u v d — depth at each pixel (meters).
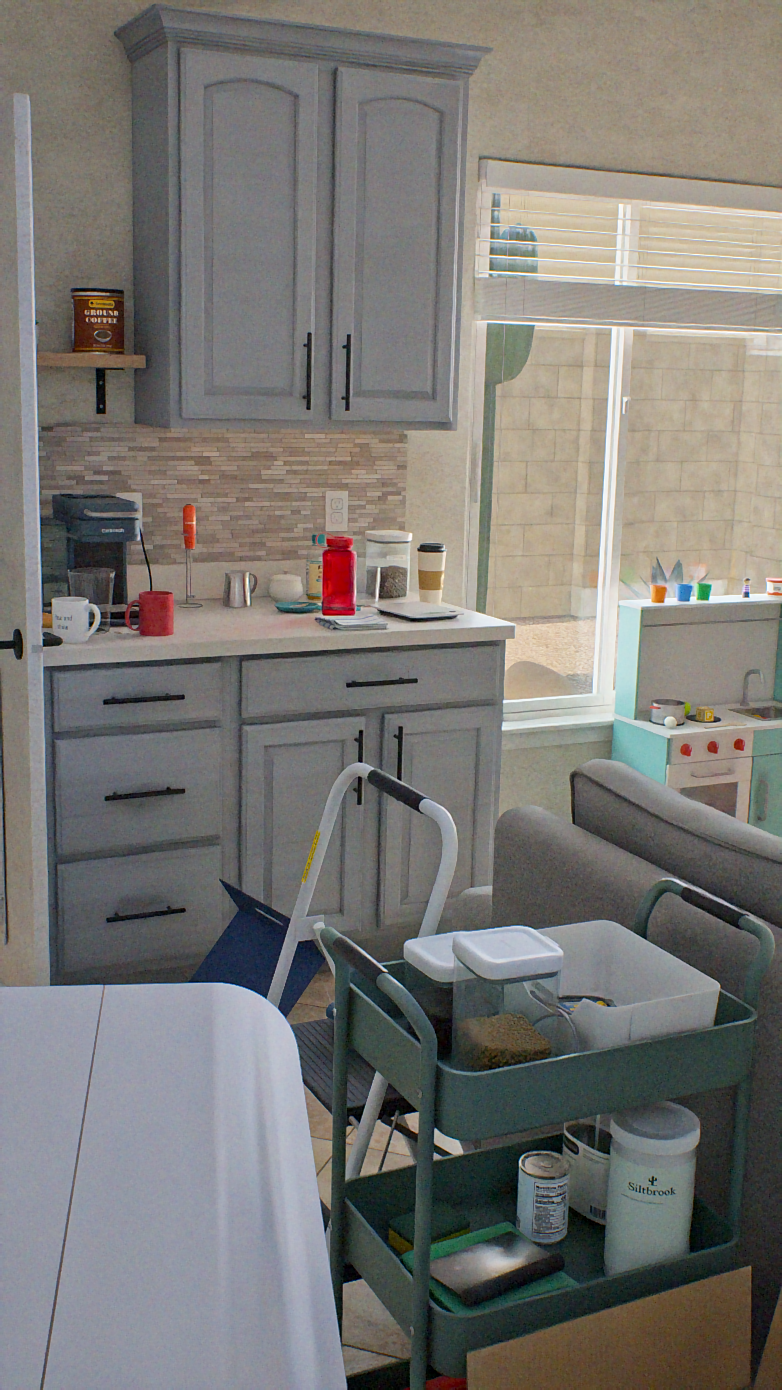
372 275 3.841
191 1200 0.778
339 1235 1.975
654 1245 1.906
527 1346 1.705
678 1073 1.803
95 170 3.814
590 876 2.348
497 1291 1.822
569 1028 1.859
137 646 3.437
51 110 3.740
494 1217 2.093
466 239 4.288
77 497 3.749
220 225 3.649
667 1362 1.805
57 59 3.722
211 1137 0.842
